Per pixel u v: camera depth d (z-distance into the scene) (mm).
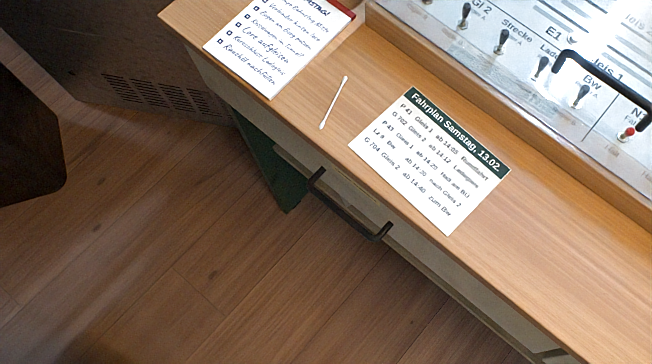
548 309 544
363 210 709
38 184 1332
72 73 1329
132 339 1286
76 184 1407
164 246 1361
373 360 1289
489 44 595
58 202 1389
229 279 1340
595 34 604
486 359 1299
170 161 1436
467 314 1332
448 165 590
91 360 1267
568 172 590
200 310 1313
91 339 1283
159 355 1276
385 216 656
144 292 1323
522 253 562
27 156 1240
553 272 557
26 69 1511
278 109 607
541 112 569
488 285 560
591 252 565
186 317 1307
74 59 1255
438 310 1333
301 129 600
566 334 537
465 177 586
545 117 568
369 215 708
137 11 1029
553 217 576
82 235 1363
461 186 583
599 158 554
